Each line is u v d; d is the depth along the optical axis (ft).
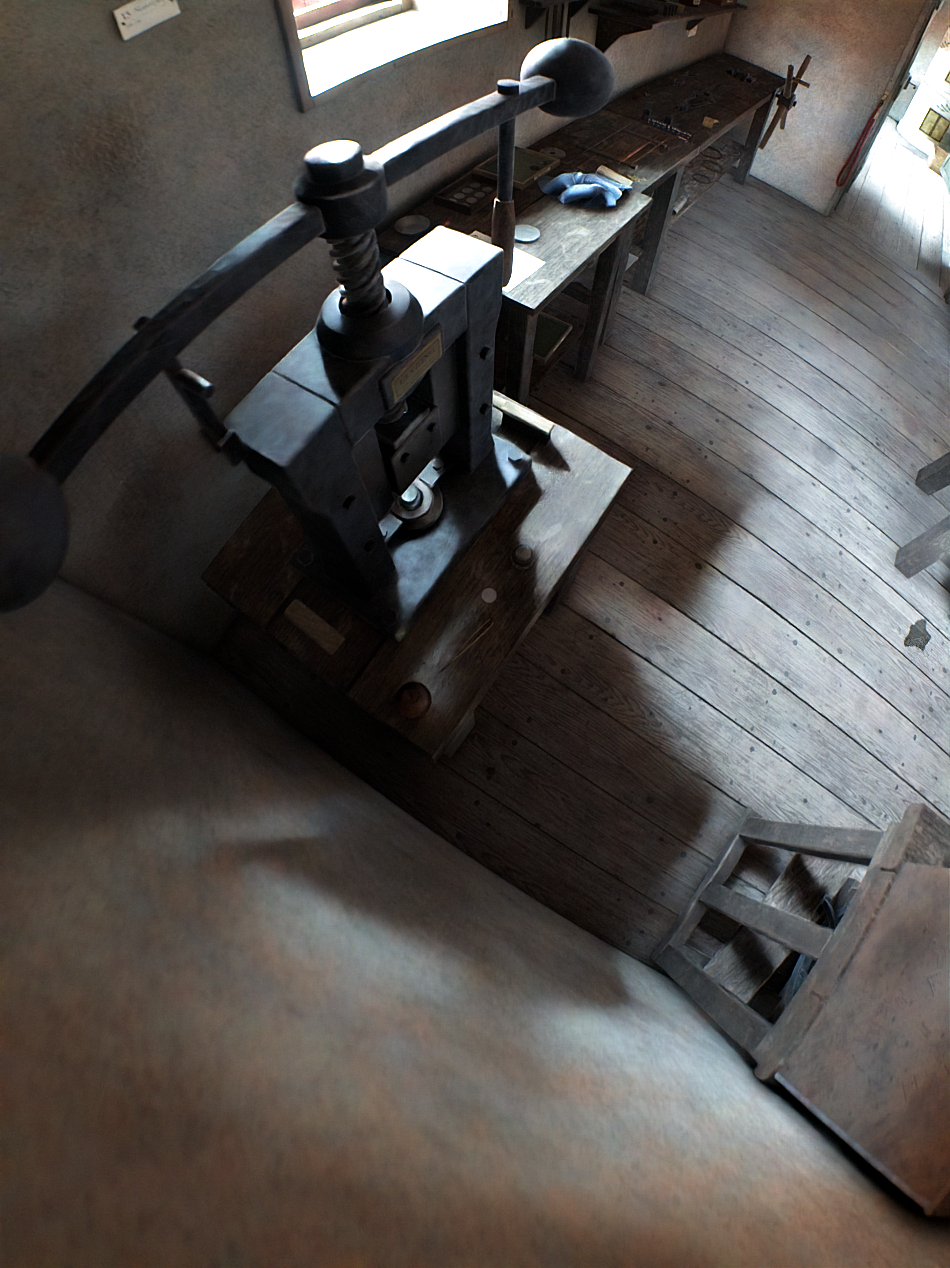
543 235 3.834
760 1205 0.948
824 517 6.225
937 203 8.911
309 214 1.238
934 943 1.927
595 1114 1.310
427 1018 1.463
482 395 2.812
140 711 2.343
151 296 2.642
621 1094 1.550
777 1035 2.576
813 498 6.292
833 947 2.723
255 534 3.562
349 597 3.273
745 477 6.350
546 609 5.783
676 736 5.591
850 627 5.859
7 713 1.275
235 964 1.111
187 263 2.698
